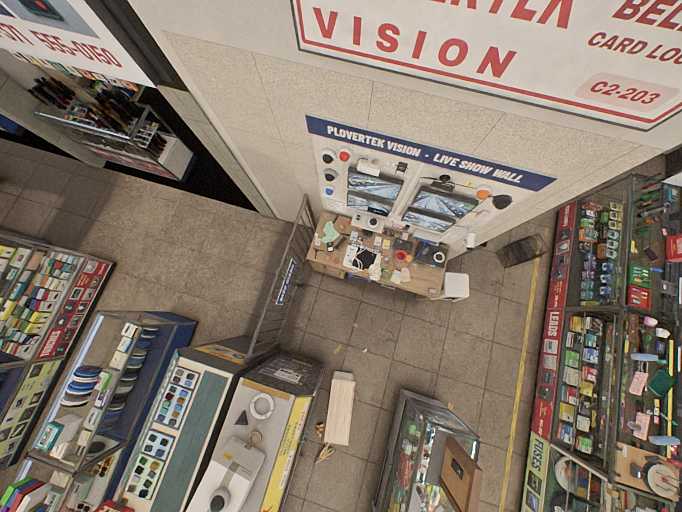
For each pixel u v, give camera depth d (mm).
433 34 809
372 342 3147
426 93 1073
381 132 1355
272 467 1649
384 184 1701
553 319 3001
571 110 907
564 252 3131
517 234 3430
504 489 2797
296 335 3174
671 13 618
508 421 2942
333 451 2862
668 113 825
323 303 3257
